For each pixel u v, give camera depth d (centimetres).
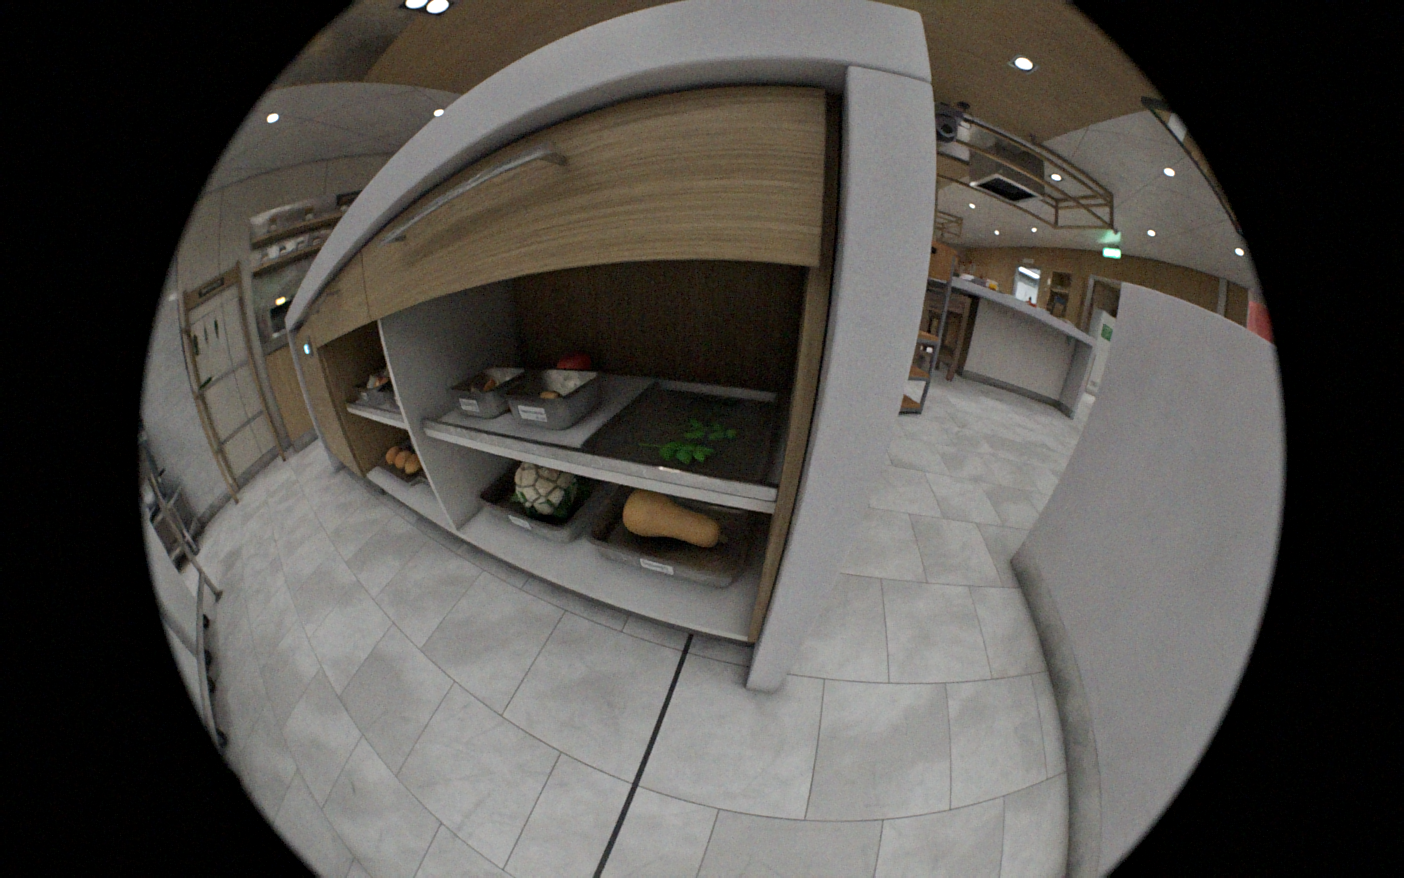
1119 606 26.2
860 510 26.6
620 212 21.4
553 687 50.7
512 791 29.9
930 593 70.7
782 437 52.9
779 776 38.5
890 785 33.1
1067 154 74.5
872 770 36.7
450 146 16.1
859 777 36.0
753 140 16.3
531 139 18.1
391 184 18.5
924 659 55.2
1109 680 20.3
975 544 83.8
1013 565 72.8
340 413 67.5
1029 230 296.1
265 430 90.0
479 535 66.5
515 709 44.6
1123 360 32.1
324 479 94.2
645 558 58.0
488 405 55.0
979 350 239.0
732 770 39.9
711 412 58.6
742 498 40.0
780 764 40.5
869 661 57.3
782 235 19.9
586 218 22.1
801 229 19.4
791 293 58.5
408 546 74.2
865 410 22.2
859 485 25.4
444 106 99.5
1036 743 27.6
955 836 18.8
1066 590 45.9
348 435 72.8
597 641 61.5
